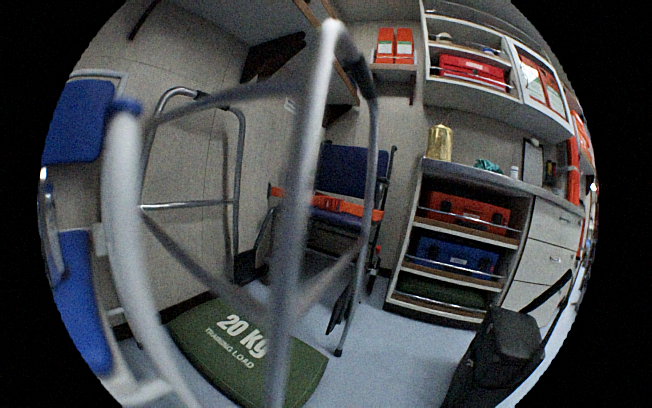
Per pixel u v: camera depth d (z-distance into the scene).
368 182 0.455
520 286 0.523
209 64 0.497
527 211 0.537
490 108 0.777
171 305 0.545
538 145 0.698
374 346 0.639
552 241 0.429
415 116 1.137
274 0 0.345
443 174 0.722
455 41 0.806
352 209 0.798
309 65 0.144
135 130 0.084
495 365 0.209
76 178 0.205
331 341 0.655
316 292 0.208
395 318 0.833
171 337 0.460
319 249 1.518
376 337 0.694
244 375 0.351
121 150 0.070
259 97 0.179
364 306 0.924
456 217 0.760
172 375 0.095
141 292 0.084
